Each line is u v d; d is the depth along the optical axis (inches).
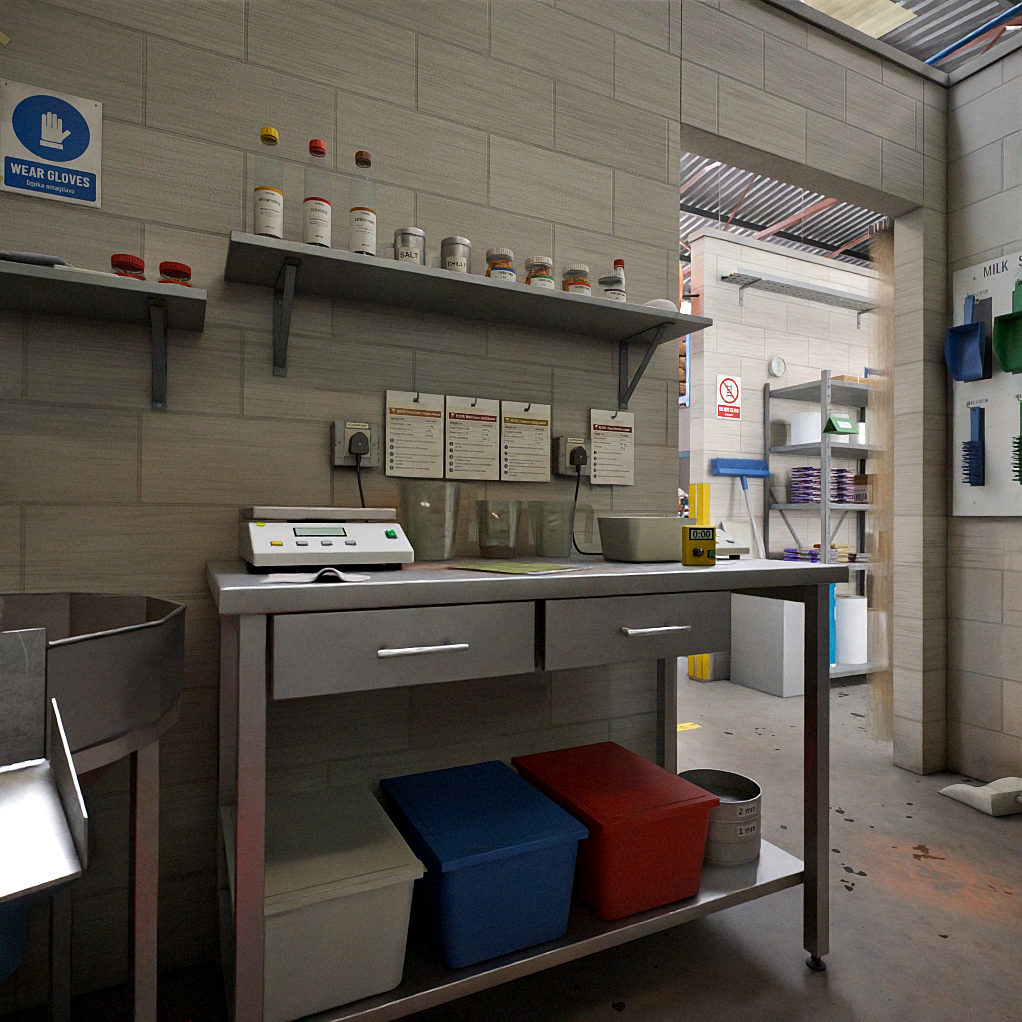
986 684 98.16
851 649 160.92
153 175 55.71
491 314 67.06
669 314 67.74
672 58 80.10
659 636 48.64
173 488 56.26
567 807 53.84
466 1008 52.10
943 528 103.15
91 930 53.51
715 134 83.07
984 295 97.79
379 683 39.45
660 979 55.55
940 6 278.81
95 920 53.64
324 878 41.27
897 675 104.27
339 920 40.79
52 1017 46.86
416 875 42.60
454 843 45.83
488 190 69.29
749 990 54.33
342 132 62.66
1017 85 95.31
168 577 56.06
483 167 69.05
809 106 90.48
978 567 99.31
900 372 104.34
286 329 57.43
